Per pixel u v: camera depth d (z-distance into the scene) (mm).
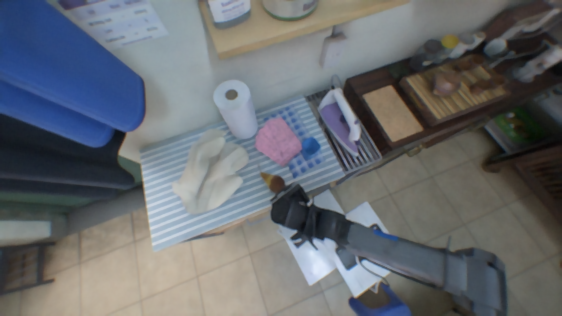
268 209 825
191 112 772
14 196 1146
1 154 250
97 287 1358
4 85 200
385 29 759
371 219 710
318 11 426
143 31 457
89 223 1510
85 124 282
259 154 812
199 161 711
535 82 914
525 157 1338
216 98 640
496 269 309
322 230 397
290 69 762
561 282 1318
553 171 1329
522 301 1285
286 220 400
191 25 486
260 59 663
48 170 295
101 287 1358
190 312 1297
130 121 304
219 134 749
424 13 760
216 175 713
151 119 725
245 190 760
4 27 177
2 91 199
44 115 237
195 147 726
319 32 653
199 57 572
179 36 499
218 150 733
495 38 958
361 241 359
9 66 179
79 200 1478
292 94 921
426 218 1477
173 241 700
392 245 338
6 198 1135
